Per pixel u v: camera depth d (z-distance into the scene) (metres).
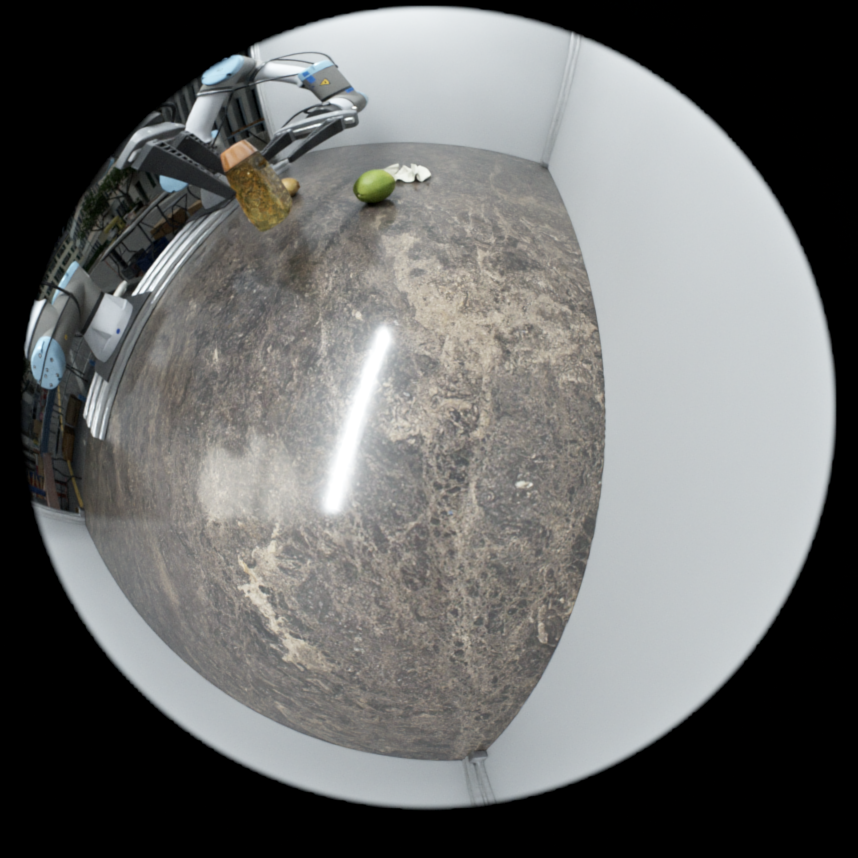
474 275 0.248
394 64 0.161
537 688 0.114
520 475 0.187
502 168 0.377
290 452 0.188
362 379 0.208
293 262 0.256
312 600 0.150
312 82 0.104
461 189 0.321
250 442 0.189
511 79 0.177
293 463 0.185
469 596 0.157
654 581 0.085
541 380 0.212
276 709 0.087
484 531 0.173
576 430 0.198
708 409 0.084
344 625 0.145
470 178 0.342
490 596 0.156
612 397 0.195
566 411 0.203
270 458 0.185
